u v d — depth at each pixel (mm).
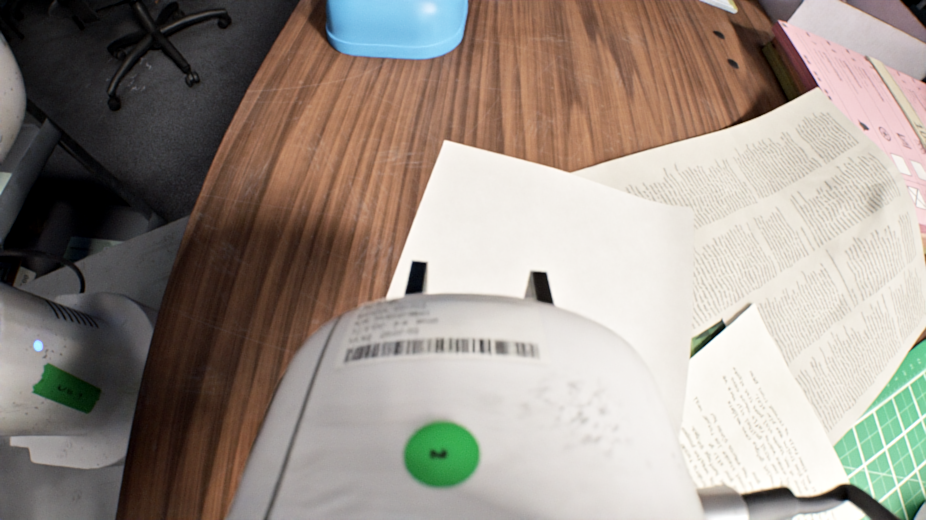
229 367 159
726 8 316
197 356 160
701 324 180
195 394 153
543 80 240
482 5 272
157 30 1173
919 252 178
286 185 198
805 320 183
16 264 659
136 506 128
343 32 226
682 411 154
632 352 63
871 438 153
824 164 207
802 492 141
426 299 63
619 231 197
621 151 221
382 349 53
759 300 186
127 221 784
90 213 786
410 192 200
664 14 294
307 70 234
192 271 176
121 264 302
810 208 204
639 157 218
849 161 198
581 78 244
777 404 161
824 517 135
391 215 194
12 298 125
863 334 176
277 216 191
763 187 218
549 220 197
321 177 201
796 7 288
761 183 220
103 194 1029
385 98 226
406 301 63
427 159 209
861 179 189
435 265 185
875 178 184
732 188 217
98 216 784
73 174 1055
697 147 226
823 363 172
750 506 50
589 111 232
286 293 175
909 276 178
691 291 179
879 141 208
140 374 198
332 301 176
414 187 202
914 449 149
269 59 238
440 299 62
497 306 60
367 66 237
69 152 519
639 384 54
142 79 1247
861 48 299
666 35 279
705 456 152
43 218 770
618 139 224
